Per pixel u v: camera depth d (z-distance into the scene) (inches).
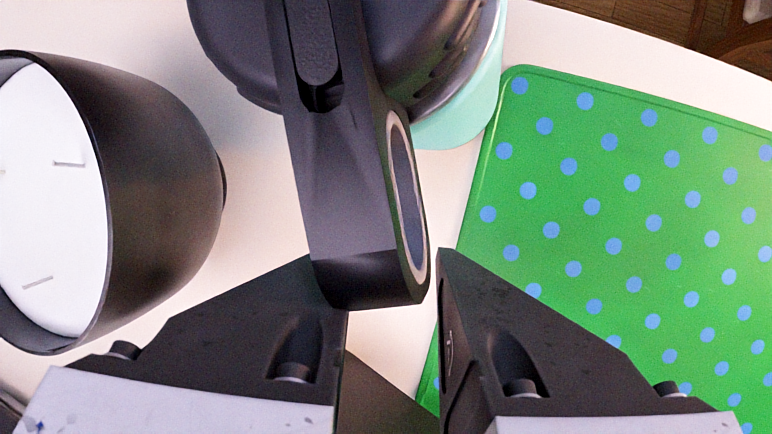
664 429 2.25
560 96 10.46
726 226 9.95
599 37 10.08
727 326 10.25
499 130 10.90
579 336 3.23
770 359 10.06
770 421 10.24
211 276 13.41
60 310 8.74
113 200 6.81
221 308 3.09
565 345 3.10
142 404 2.08
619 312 10.86
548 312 3.56
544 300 11.25
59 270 8.56
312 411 2.19
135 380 2.25
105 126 6.92
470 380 2.98
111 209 6.77
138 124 7.71
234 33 3.25
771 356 10.04
